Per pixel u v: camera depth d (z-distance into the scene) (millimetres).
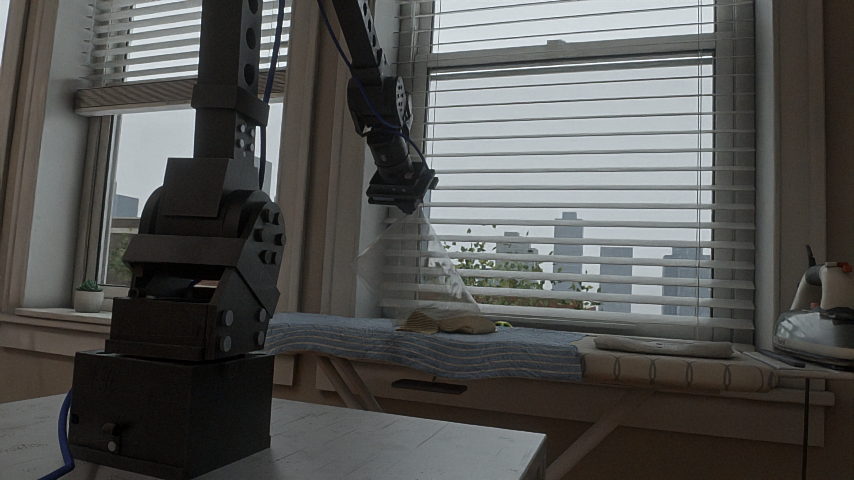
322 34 1521
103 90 1880
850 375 730
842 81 1123
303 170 1479
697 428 1139
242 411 379
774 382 724
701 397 1142
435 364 839
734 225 1259
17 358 1775
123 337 358
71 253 1932
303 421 493
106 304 1879
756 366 735
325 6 1526
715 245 1263
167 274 420
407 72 1605
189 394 332
